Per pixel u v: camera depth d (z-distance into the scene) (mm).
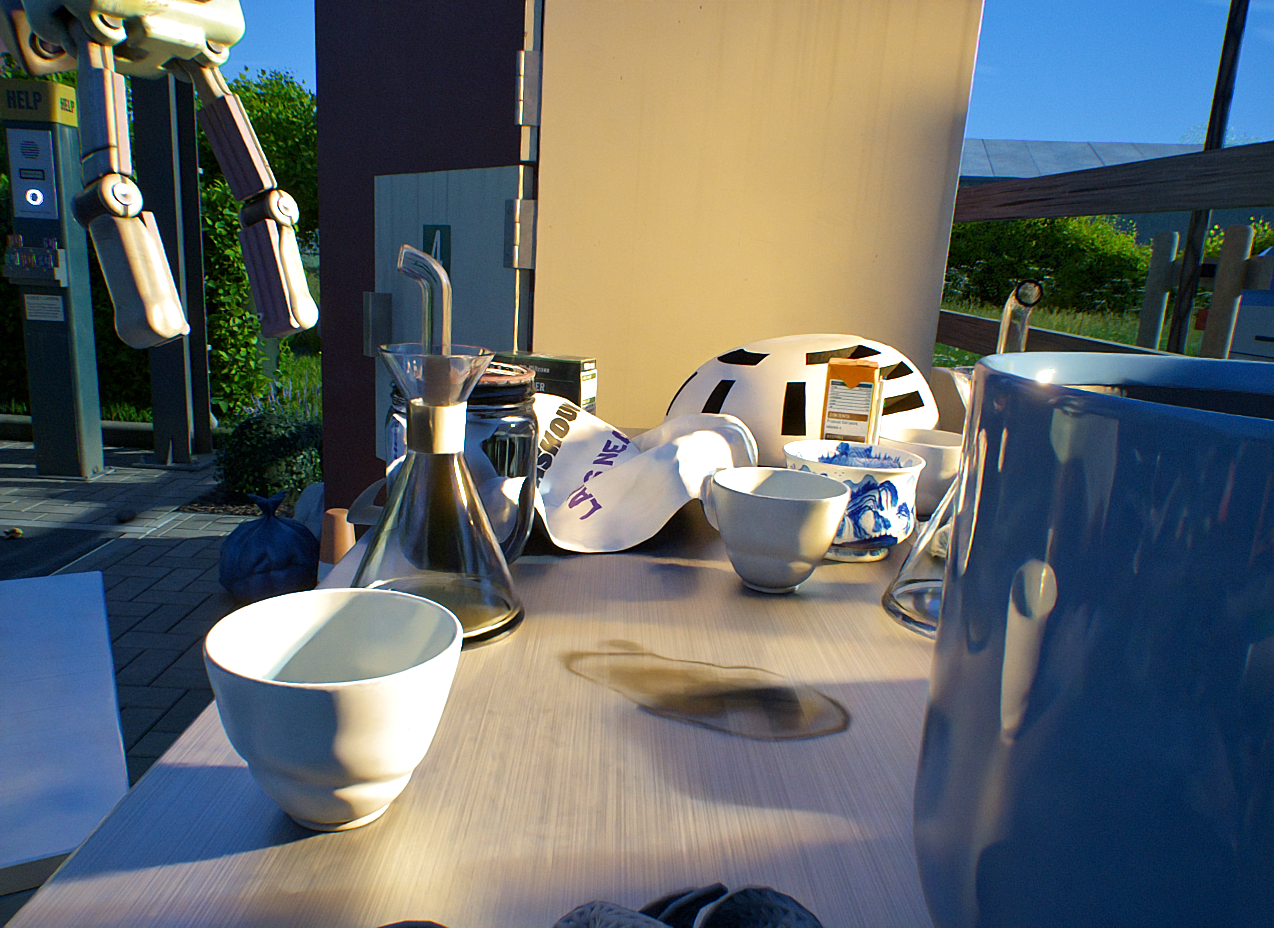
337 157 2067
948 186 1016
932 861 214
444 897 264
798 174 1014
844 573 566
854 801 323
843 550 587
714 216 1026
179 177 4106
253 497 2645
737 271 1040
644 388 1074
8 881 413
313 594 321
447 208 1156
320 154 2066
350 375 2187
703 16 977
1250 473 141
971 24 976
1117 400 158
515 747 346
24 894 419
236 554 2620
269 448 3614
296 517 3107
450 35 2004
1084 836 169
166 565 2958
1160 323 2713
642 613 484
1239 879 150
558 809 309
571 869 279
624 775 331
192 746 334
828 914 266
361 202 2090
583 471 691
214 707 362
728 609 496
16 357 4919
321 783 271
